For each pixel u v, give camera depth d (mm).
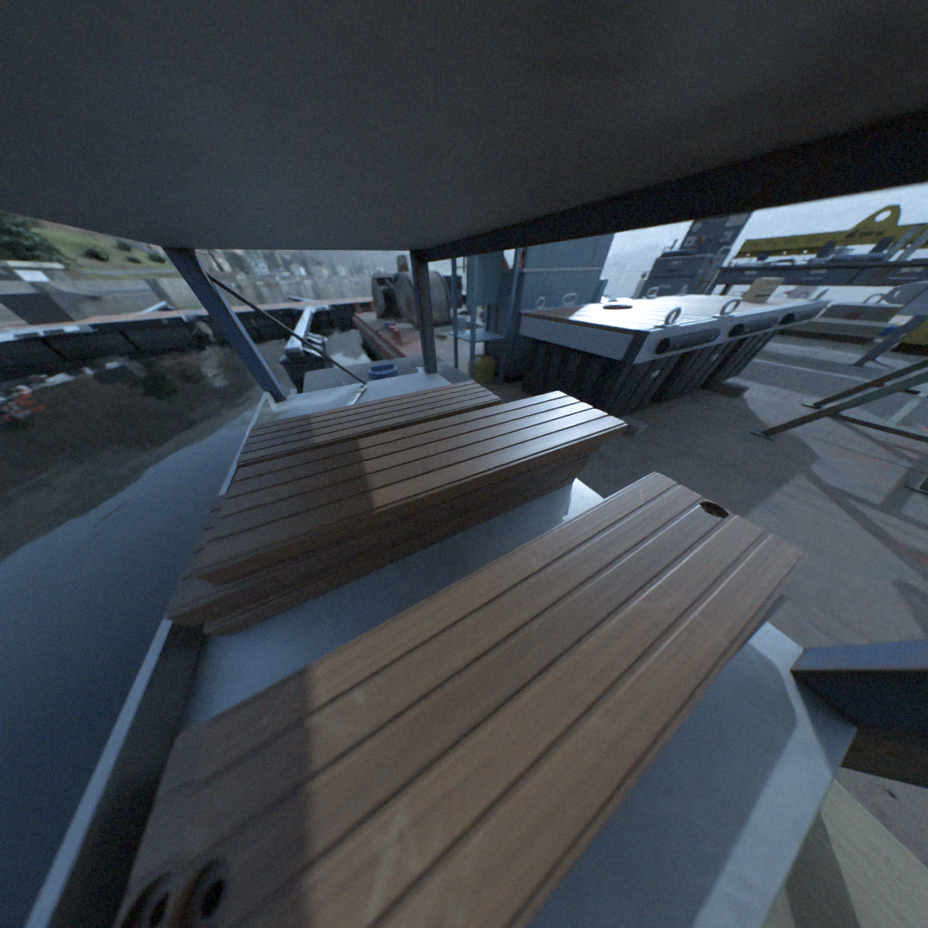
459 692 143
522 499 325
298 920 93
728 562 202
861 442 1188
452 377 1043
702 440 1237
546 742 127
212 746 129
